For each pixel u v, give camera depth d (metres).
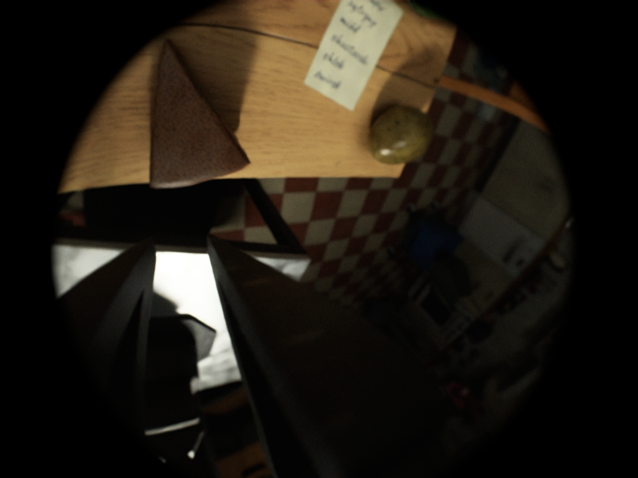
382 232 1.908
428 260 1.760
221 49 0.177
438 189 1.896
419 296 2.899
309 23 0.192
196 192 0.739
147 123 0.186
